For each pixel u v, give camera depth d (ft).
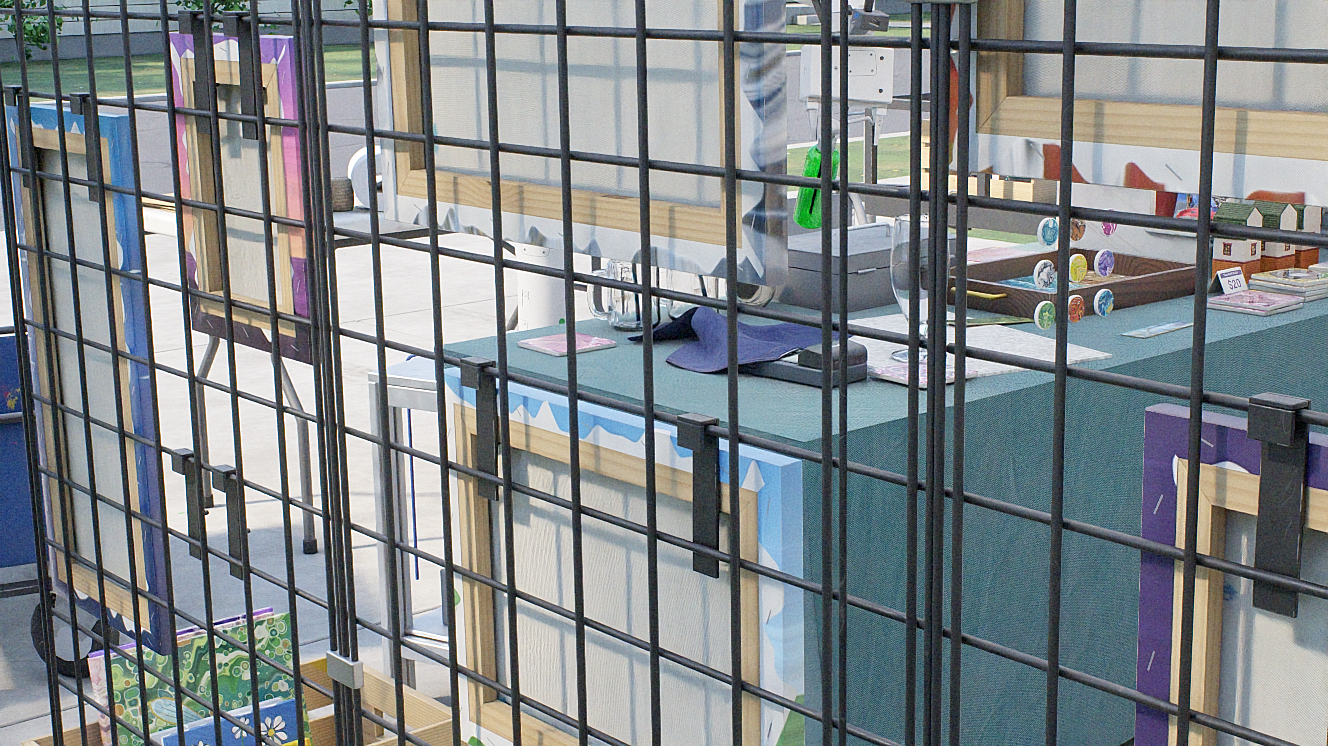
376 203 4.507
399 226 13.869
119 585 6.295
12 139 6.240
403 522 10.873
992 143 3.119
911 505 3.303
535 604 4.272
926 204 21.637
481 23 4.099
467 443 4.447
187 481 5.602
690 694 4.043
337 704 5.027
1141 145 2.900
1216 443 2.870
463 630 4.590
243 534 5.291
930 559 3.291
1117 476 8.589
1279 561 2.801
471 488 4.465
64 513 6.274
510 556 4.291
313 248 4.773
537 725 4.444
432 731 8.685
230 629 9.055
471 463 4.447
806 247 9.939
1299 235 2.674
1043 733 8.649
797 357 8.291
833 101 9.193
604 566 4.205
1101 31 2.989
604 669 4.268
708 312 8.806
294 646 5.160
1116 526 8.663
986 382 8.155
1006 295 9.565
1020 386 8.071
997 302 9.628
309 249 4.766
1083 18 3.011
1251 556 2.922
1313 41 2.716
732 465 3.650
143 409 5.819
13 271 6.297
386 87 4.480
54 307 6.341
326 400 4.816
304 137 4.707
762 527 3.692
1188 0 2.861
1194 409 2.827
